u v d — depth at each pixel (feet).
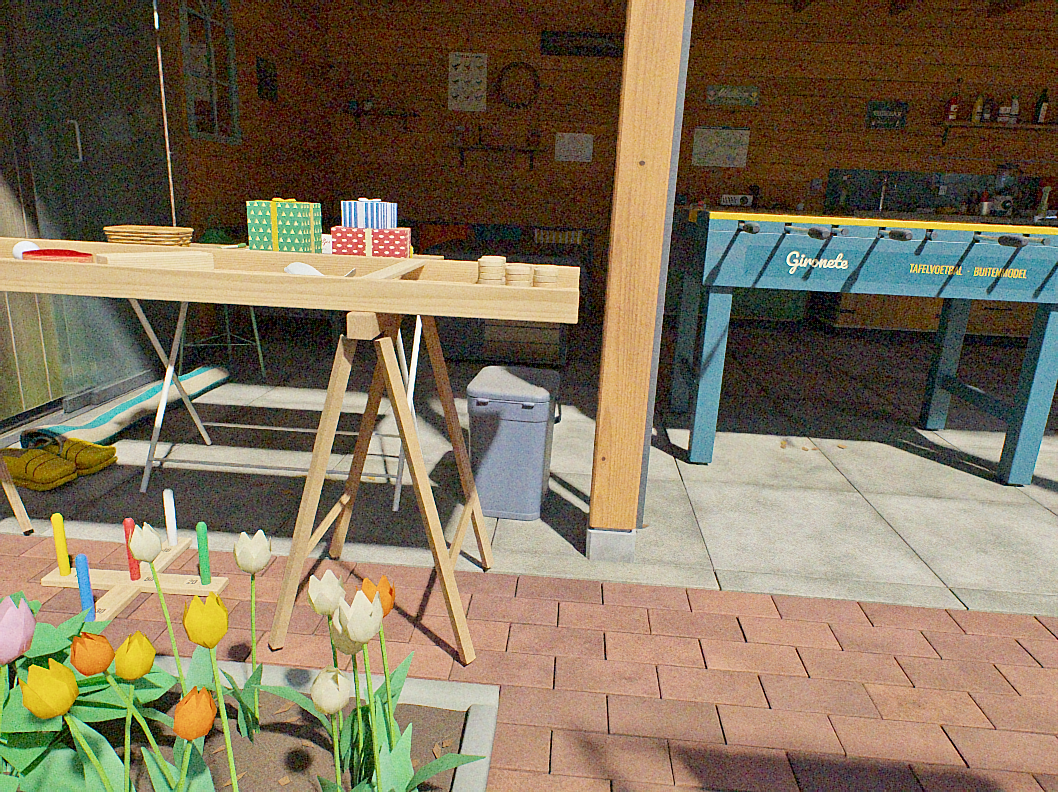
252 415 9.557
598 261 19.009
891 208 18.037
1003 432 10.294
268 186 15.096
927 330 16.783
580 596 5.593
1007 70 17.026
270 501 7.012
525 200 18.728
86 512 6.615
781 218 7.559
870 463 8.802
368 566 5.901
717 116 17.806
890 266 7.604
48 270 4.132
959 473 8.602
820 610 5.550
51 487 6.938
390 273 4.311
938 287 7.625
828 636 5.224
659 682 4.653
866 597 5.766
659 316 6.075
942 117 17.413
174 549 5.906
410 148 18.651
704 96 17.705
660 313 6.068
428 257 7.497
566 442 9.063
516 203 18.767
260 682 3.912
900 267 7.598
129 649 2.920
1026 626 5.465
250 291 4.071
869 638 5.221
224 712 2.718
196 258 4.949
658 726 4.255
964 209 16.571
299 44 16.236
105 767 3.235
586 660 4.827
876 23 16.974
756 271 7.727
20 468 6.983
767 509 7.341
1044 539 6.944
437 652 4.843
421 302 4.010
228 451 8.253
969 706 4.548
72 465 7.064
